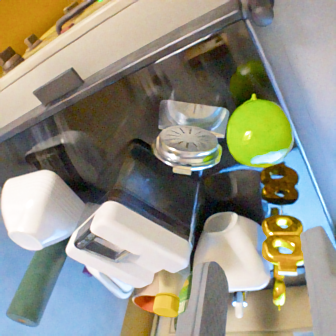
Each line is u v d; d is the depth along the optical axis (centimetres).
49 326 53.1
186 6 30.1
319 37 29.8
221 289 18.1
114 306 67.6
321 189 44.1
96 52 35.4
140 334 72.5
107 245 35.0
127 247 31.2
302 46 30.8
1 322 46.3
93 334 60.6
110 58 35.6
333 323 11.1
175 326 45.7
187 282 48.3
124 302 70.5
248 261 37.3
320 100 34.6
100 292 65.4
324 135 37.7
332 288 12.2
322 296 12.2
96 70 37.0
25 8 69.2
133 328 71.2
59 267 47.1
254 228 41.0
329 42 29.9
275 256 36.3
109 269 35.6
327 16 28.3
